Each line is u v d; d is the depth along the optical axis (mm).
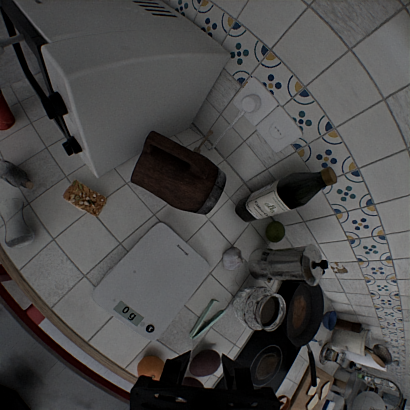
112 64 123
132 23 149
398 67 119
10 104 232
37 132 266
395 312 373
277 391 389
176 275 336
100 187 319
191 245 386
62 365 188
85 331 240
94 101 148
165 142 238
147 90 197
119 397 217
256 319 315
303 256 299
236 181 498
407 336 374
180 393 107
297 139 316
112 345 255
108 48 123
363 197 288
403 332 382
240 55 258
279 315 330
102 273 285
